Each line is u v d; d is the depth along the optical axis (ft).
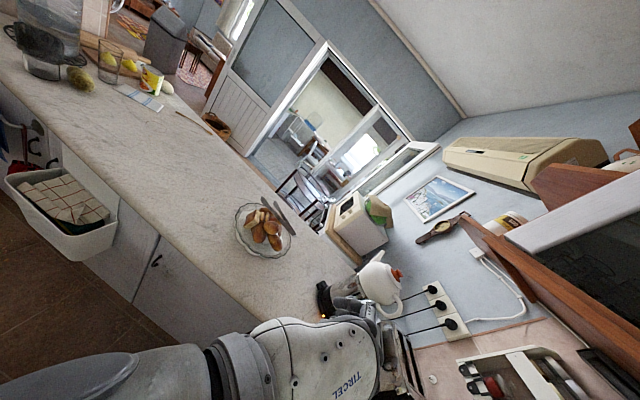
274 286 1.875
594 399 1.061
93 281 2.664
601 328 0.763
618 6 1.867
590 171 1.296
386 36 5.755
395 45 5.792
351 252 4.218
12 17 1.558
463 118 6.105
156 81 2.316
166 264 1.764
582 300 0.901
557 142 2.089
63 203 1.456
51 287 2.315
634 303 1.172
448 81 5.392
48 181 1.439
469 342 1.803
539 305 1.593
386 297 1.678
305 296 2.098
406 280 3.068
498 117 4.457
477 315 1.923
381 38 5.813
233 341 0.312
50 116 1.299
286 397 0.305
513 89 3.776
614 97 2.399
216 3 13.870
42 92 1.359
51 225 1.326
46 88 1.402
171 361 0.234
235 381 0.251
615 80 2.319
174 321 2.392
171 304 2.164
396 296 1.639
